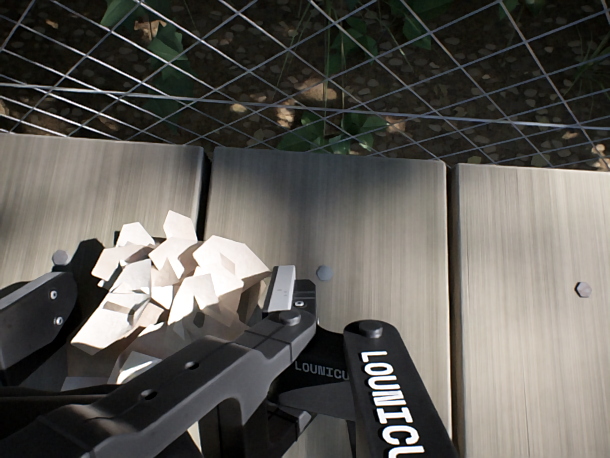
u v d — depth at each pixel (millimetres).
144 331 126
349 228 167
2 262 161
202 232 182
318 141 1007
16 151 171
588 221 171
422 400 70
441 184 172
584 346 160
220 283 135
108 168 171
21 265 161
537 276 165
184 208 168
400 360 82
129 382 69
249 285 142
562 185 174
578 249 168
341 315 159
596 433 153
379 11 1055
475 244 168
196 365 75
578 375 157
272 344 89
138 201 168
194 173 171
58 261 160
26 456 51
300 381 96
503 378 156
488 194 173
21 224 164
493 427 152
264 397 83
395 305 160
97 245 163
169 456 62
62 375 152
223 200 168
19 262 161
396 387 73
